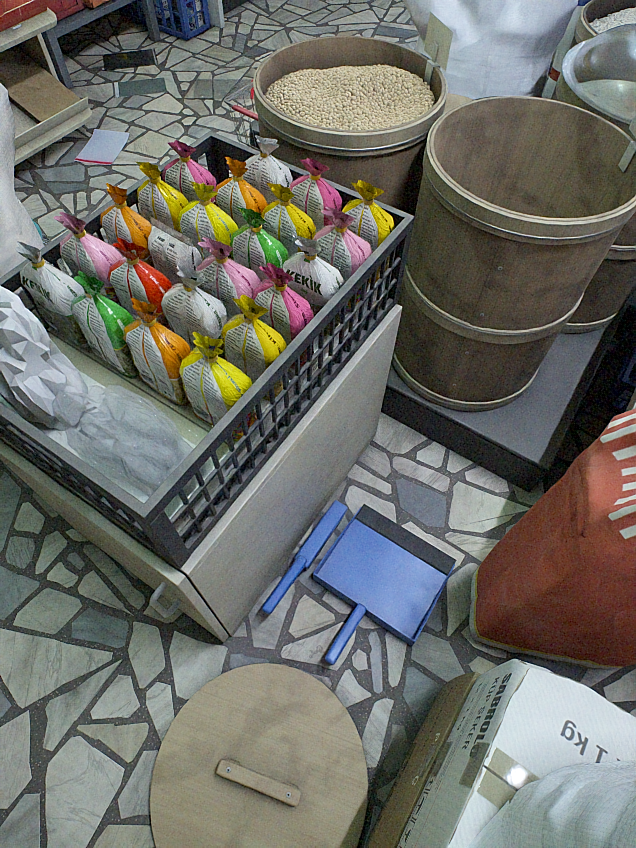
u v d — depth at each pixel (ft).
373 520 3.962
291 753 3.125
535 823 1.470
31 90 5.996
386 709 3.317
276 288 2.173
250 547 2.859
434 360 3.707
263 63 3.348
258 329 2.085
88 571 3.739
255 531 2.793
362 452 4.253
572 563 2.126
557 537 2.292
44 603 3.615
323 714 3.235
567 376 4.219
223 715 3.222
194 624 3.565
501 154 3.491
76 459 1.859
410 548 3.847
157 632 3.531
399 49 3.524
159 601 3.637
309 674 3.353
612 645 2.840
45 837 2.954
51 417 2.214
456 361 3.587
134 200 2.705
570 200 3.488
